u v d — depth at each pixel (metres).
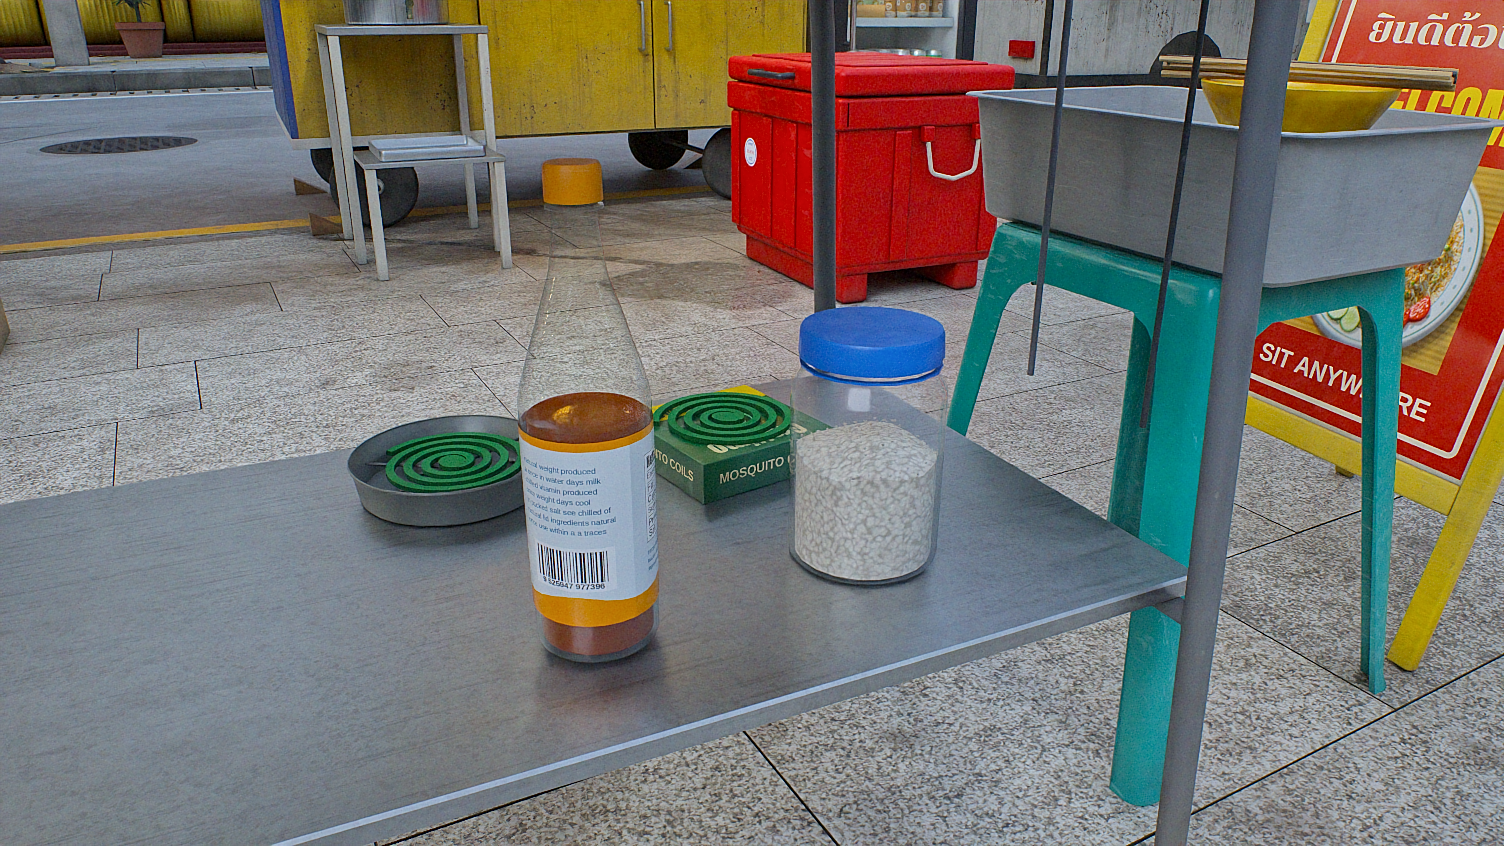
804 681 0.604
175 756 0.537
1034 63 4.669
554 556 0.590
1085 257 0.943
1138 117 0.851
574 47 3.229
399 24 2.701
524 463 0.584
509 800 0.530
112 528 0.768
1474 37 1.106
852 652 0.631
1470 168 0.861
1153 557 0.741
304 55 2.927
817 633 0.650
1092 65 4.699
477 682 0.600
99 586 0.692
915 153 2.385
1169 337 0.869
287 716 0.569
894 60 2.453
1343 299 0.914
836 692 0.605
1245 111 0.577
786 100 2.465
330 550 0.741
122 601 0.675
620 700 0.586
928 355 0.656
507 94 3.189
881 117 2.303
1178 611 0.711
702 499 0.813
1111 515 1.367
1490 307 1.072
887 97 2.312
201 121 6.072
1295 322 1.282
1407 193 0.833
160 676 0.601
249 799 0.509
